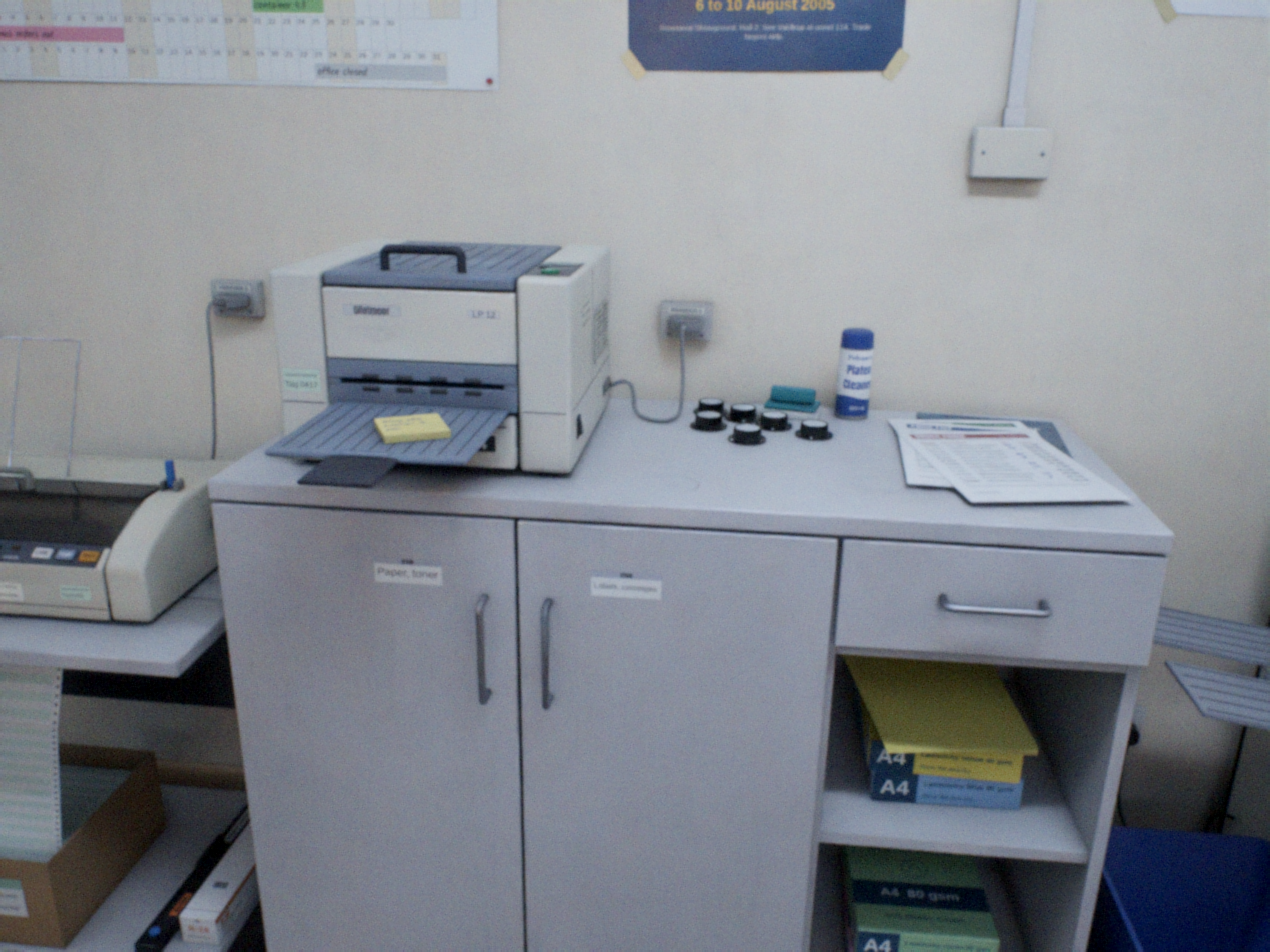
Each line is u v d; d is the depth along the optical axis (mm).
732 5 1591
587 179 1702
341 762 1464
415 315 1318
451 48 1656
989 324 1707
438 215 1746
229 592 1395
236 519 1359
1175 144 1592
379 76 1682
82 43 1714
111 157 1773
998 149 1590
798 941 1480
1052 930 1556
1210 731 1897
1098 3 1542
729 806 1419
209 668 1910
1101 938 1550
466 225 1746
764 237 1701
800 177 1665
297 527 1353
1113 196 1625
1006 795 1496
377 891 1531
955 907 1632
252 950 1732
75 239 1826
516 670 1388
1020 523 1256
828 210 1677
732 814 1423
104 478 1623
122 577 1441
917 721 1507
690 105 1648
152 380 1897
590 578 1332
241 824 1882
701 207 1697
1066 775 1532
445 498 1318
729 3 1590
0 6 1708
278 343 1350
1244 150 1584
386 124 1707
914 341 1729
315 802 1491
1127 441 1744
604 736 1405
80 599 1459
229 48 1693
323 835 1509
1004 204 1646
